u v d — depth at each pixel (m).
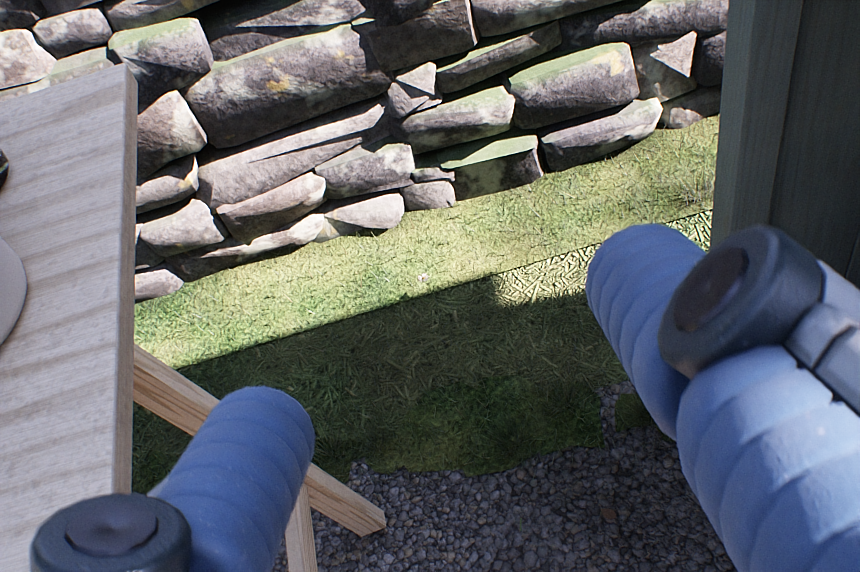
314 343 1.416
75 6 1.206
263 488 0.100
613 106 1.443
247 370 1.415
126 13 1.222
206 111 1.340
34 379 0.472
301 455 0.113
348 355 1.387
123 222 0.537
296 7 1.241
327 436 1.308
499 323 1.357
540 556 1.128
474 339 1.350
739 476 0.057
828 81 0.782
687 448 0.067
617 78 1.397
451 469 1.225
